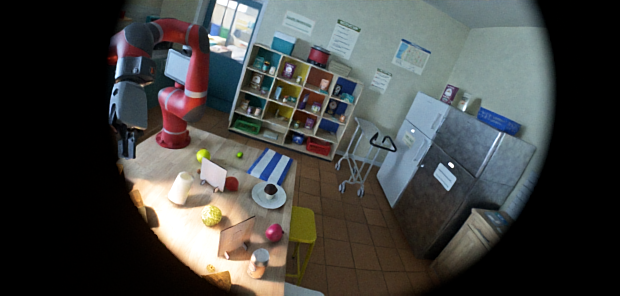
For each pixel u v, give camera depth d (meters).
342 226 2.138
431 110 2.660
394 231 2.319
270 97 3.058
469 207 1.803
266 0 2.991
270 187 1.024
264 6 3.010
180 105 0.926
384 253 1.943
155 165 0.902
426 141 2.521
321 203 2.378
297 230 1.191
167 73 1.047
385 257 1.894
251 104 3.356
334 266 1.630
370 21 3.227
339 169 3.202
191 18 2.949
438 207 1.963
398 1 3.187
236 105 2.998
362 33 3.262
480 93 2.806
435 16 3.299
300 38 3.192
